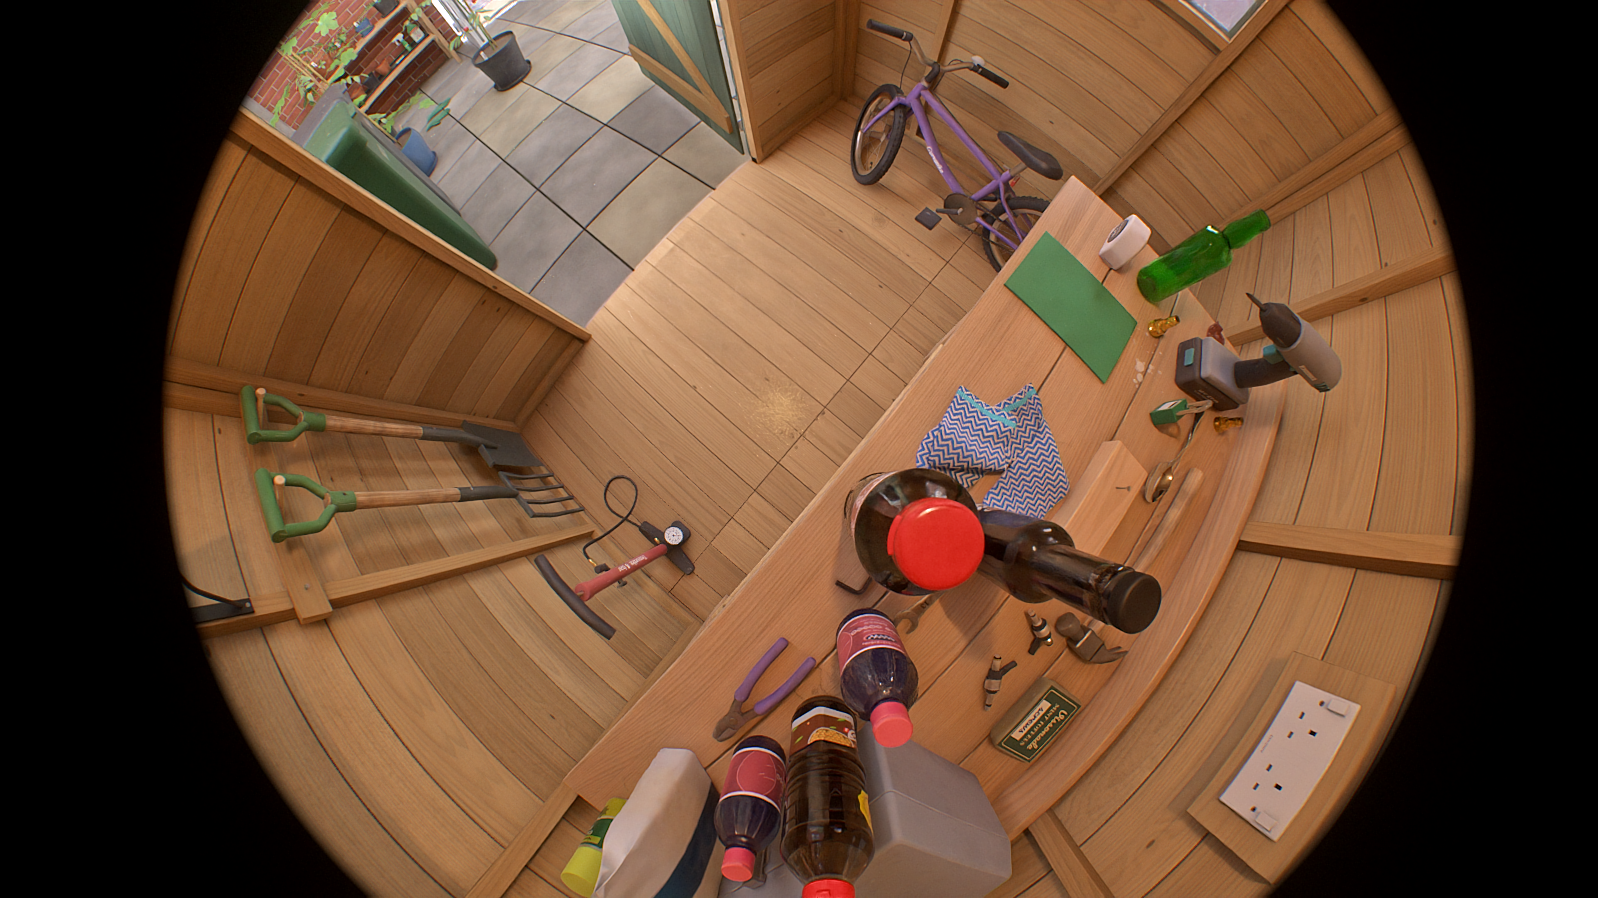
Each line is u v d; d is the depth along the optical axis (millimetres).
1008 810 351
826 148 1432
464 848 203
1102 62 669
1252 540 336
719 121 1242
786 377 1326
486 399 1076
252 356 283
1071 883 202
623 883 185
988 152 1272
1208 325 462
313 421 391
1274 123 411
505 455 1036
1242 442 424
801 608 422
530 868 246
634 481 1287
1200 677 307
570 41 1575
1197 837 152
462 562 634
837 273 1367
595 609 934
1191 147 668
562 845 316
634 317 1350
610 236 1391
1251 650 262
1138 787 265
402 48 1228
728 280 1364
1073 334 453
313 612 246
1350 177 290
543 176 1436
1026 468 429
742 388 1321
